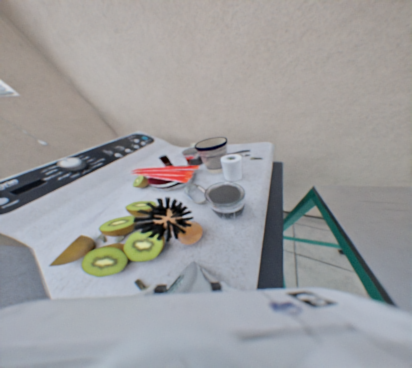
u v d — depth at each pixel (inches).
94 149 18.03
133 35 15.36
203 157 10.86
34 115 23.32
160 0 12.23
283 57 12.44
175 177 11.32
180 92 19.25
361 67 11.26
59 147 26.87
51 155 26.08
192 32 13.28
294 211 16.34
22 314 2.06
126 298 2.55
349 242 7.71
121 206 11.81
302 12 10.06
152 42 15.26
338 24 9.93
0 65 19.67
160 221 4.41
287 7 10.11
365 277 6.70
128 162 18.29
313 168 22.09
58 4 15.47
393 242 7.02
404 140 14.42
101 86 23.86
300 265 28.85
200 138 25.92
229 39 12.74
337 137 16.65
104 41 17.10
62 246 9.18
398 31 9.31
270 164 12.26
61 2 15.20
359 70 11.44
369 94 12.44
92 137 31.52
